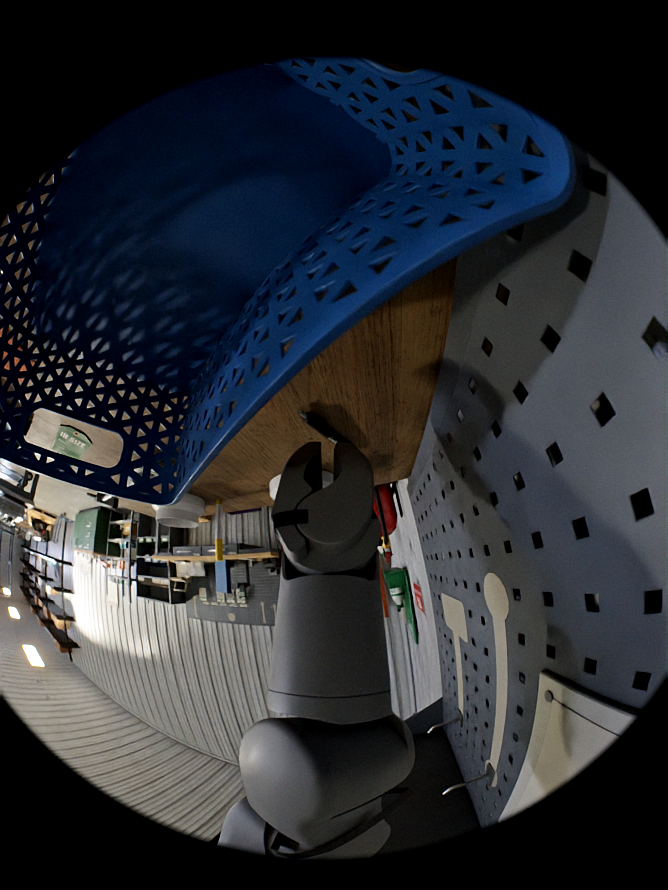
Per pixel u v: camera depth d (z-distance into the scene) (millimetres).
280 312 80
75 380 107
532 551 96
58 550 3509
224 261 98
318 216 83
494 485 140
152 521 3077
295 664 77
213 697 1733
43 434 165
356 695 63
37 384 75
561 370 59
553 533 78
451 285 131
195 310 123
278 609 112
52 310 62
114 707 1234
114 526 2816
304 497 150
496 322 92
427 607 607
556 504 76
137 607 2470
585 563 52
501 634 120
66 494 2223
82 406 111
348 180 62
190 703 1663
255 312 104
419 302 148
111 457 261
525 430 96
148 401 161
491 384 119
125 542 2629
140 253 71
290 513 135
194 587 2464
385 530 774
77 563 3125
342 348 186
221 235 82
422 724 242
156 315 115
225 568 2017
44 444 181
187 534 2834
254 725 55
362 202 64
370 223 54
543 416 79
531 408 87
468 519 194
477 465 163
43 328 66
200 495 441
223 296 120
